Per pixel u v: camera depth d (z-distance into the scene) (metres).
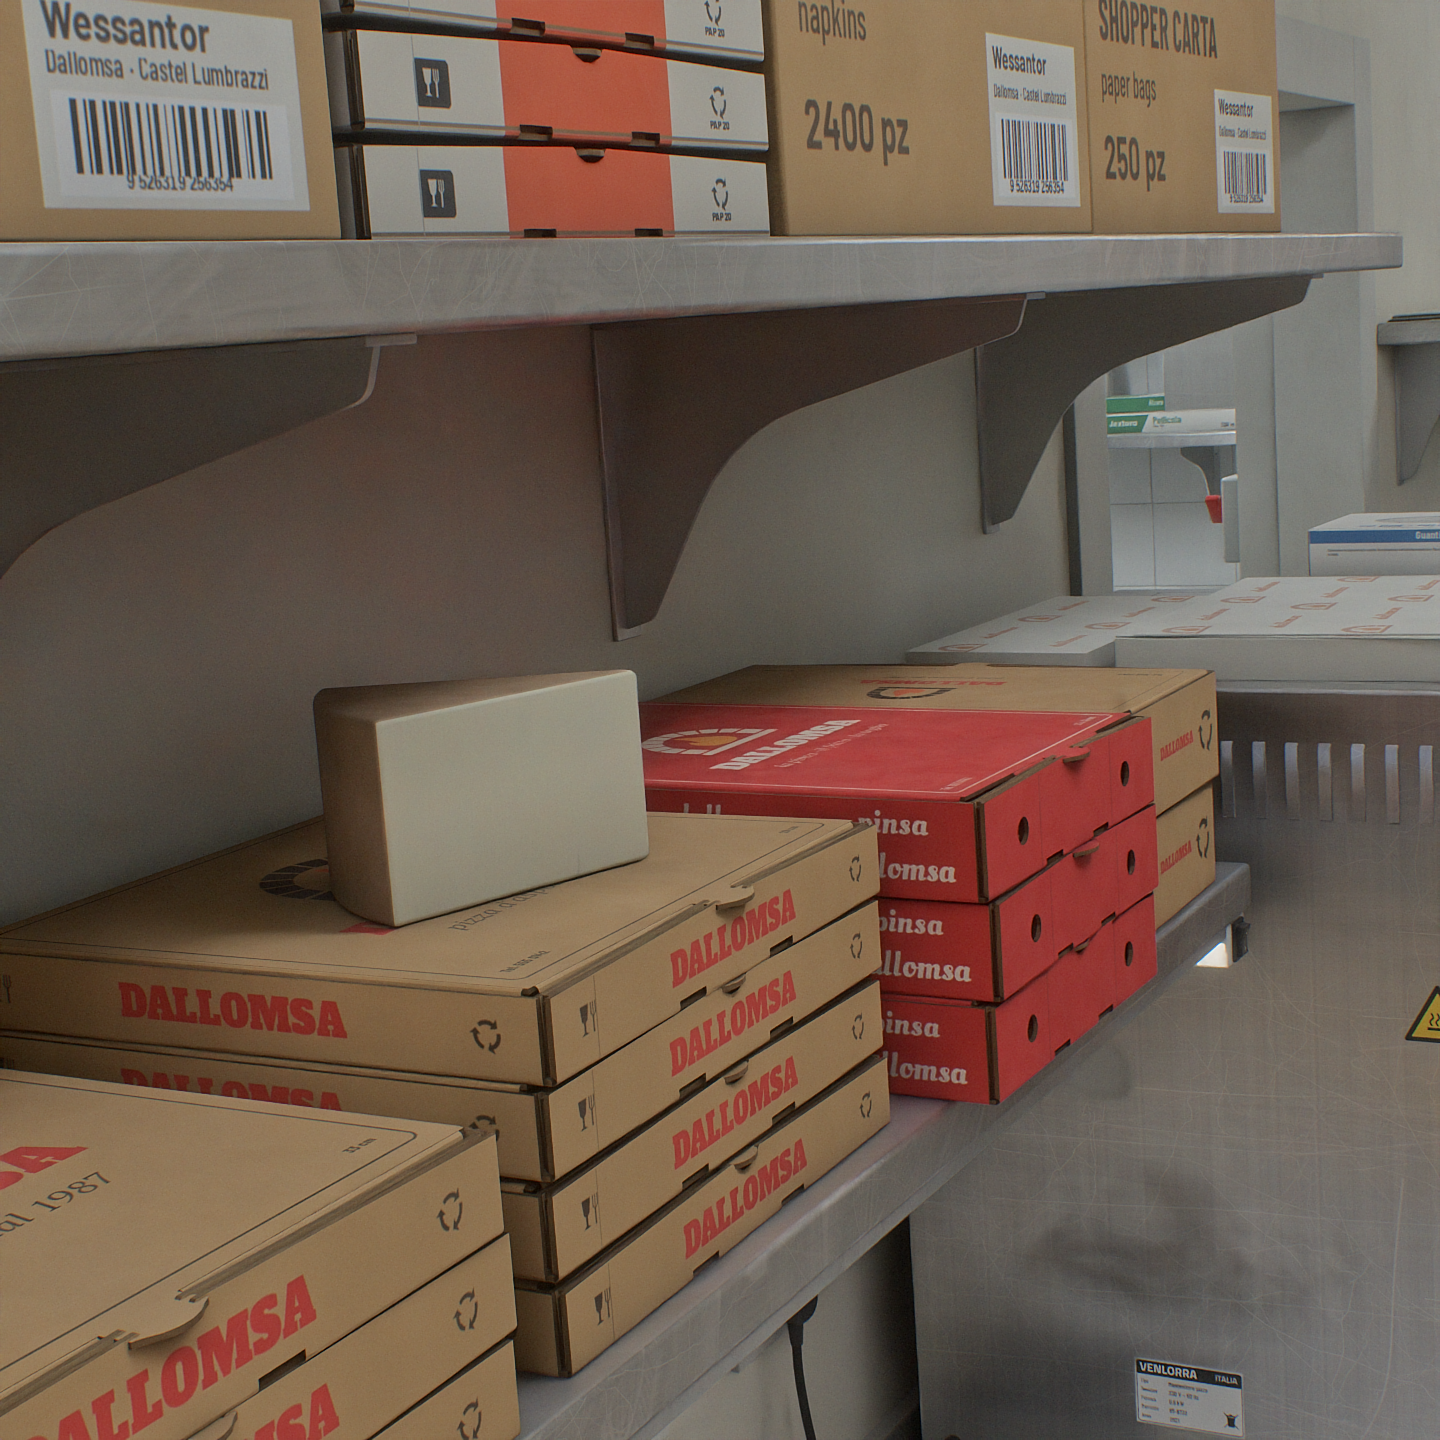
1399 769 1.550
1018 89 1.285
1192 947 1.460
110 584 1.113
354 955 0.912
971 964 1.123
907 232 1.170
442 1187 0.774
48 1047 0.958
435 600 1.339
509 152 0.873
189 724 1.162
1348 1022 1.597
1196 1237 1.679
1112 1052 1.684
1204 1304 1.685
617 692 1.019
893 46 1.151
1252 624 1.656
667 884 0.992
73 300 0.645
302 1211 0.735
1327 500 3.163
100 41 0.681
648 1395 0.890
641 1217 0.909
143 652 1.133
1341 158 3.075
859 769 1.190
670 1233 0.928
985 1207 1.757
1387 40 3.250
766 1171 1.000
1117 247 1.374
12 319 0.626
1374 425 3.179
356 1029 0.883
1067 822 1.190
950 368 1.967
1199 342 3.986
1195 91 1.574
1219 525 5.696
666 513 1.486
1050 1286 1.742
